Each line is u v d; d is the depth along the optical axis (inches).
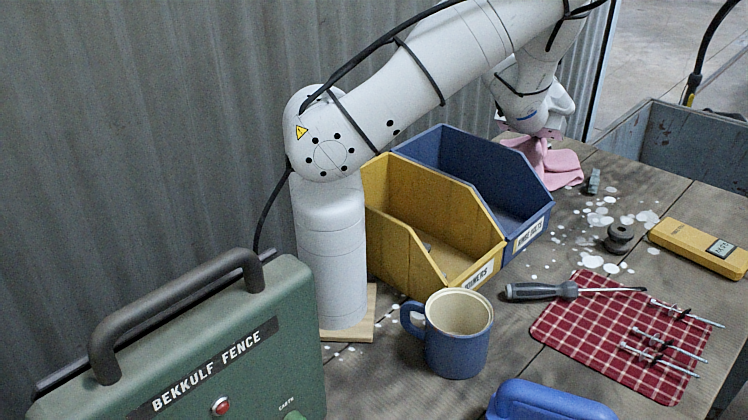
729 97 140.68
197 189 41.53
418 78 23.47
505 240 34.61
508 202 40.37
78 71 32.39
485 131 70.11
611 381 28.63
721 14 92.23
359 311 31.18
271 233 49.15
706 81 149.32
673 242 36.60
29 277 34.76
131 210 38.78
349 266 28.89
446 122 63.13
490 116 70.61
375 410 27.39
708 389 28.17
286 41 42.54
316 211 26.86
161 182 39.28
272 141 45.87
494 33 22.93
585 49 83.94
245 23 39.12
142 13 34.03
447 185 35.46
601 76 90.87
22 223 33.57
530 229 36.69
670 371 28.96
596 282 34.59
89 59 33.04
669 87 146.32
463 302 29.90
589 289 33.03
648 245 37.74
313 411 25.53
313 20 43.54
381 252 33.88
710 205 41.57
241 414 21.72
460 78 23.92
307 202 27.19
